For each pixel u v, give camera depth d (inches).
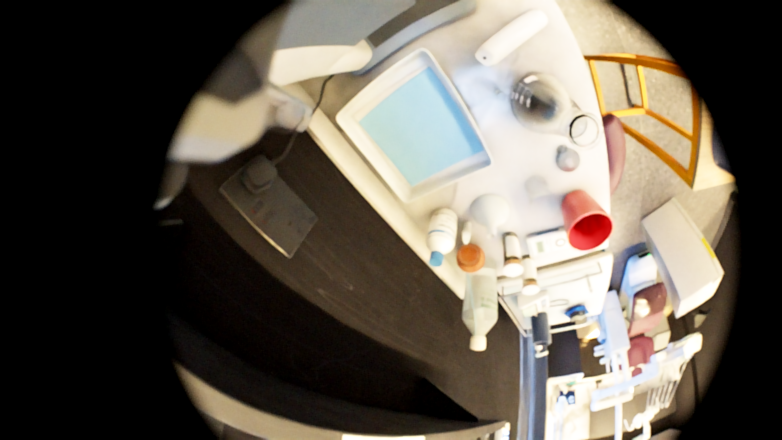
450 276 23.57
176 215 3.19
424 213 19.03
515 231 19.18
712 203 31.41
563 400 70.13
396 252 17.28
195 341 2.34
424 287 19.48
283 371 6.81
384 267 15.58
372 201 15.61
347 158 13.79
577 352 95.17
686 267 30.40
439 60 9.15
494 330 33.39
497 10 5.94
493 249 21.48
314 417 3.48
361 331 12.04
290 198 9.37
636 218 50.97
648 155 34.58
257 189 7.18
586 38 19.61
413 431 5.64
